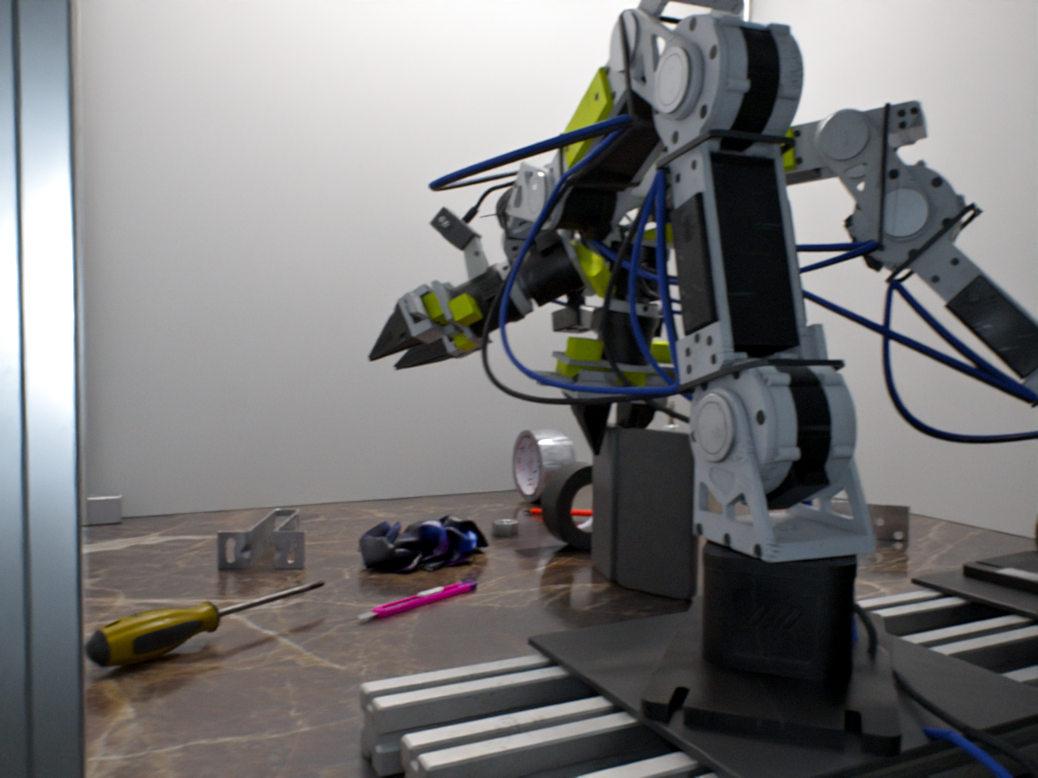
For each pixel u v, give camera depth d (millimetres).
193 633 687
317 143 1289
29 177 253
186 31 1202
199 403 1235
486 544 1018
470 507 1304
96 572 914
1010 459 1153
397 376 1363
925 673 527
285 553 936
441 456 1402
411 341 833
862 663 515
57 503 261
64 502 262
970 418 1205
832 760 414
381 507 1297
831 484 533
